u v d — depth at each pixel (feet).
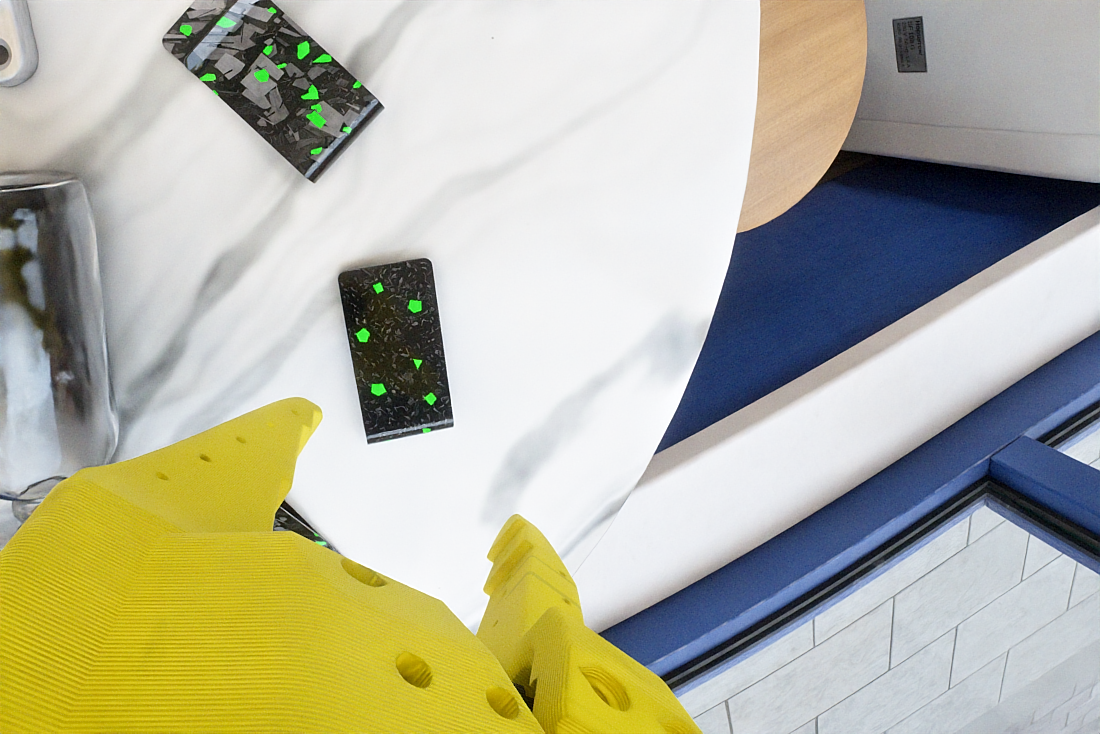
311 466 0.594
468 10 0.493
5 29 0.391
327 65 0.462
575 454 0.667
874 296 2.082
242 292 0.524
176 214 0.489
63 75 0.432
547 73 0.526
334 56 0.480
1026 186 2.337
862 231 2.525
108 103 0.448
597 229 0.586
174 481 0.211
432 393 0.570
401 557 0.656
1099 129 1.730
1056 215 2.072
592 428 0.661
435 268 0.560
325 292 0.542
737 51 0.561
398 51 0.491
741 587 1.655
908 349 1.643
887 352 1.624
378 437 0.568
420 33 0.490
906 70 2.317
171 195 0.483
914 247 2.258
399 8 0.480
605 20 0.522
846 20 1.594
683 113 0.569
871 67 2.485
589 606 1.637
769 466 1.636
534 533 0.397
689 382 2.063
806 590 1.627
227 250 0.509
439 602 0.179
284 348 0.549
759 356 2.041
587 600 1.627
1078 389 1.742
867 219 2.603
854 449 1.717
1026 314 1.755
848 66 1.643
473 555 0.679
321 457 0.593
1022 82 1.891
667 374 0.663
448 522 0.655
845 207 2.787
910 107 2.381
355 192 0.521
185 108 0.464
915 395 1.719
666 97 0.560
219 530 0.196
